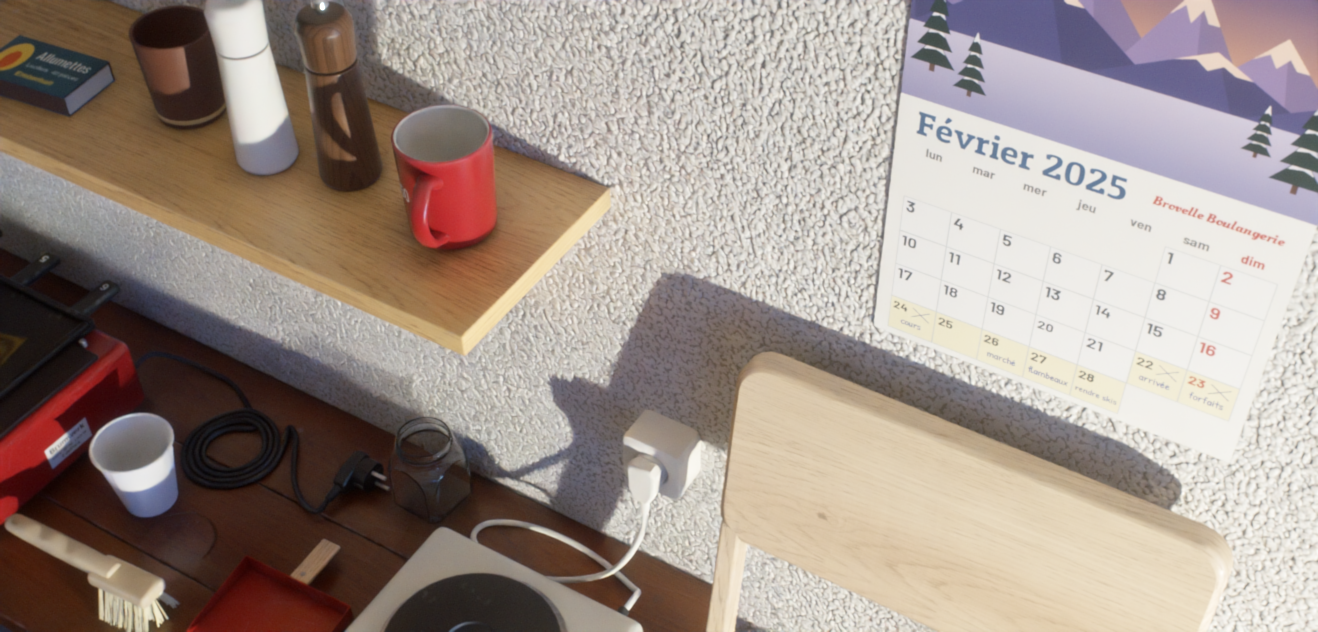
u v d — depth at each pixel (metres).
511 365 1.605
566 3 1.246
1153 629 1.228
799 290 1.309
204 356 1.913
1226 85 0.984
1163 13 0.976
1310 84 0.954
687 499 1.587
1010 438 1.285
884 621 1.538
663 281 1.395
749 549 1.584
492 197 1.284
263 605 1.638
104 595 1.650
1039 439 1.268
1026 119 1.079
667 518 1.628
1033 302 1.178
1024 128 1.085
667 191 1.319
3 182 1.949
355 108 1.300
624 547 1.695
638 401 1.527
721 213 1.301
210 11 1.261
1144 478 1.234
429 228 1.229
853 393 1.285
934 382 1.292
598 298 1.460
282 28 1.459
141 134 1.411
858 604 1.543
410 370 1.715
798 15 1.131
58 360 1.739
